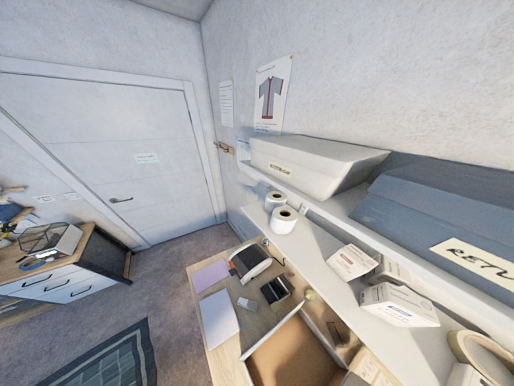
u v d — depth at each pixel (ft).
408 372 0.797
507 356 0.828
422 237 0.529
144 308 3.907
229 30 1.972
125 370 2.971
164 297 4.153
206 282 2.417
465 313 0.989
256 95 1.983
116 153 3.216
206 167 4.540
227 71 2.380
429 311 0.805
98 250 3.789
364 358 1.729
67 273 3.095
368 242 0.653
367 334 0.930
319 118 1.356
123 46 2.344
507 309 0.412
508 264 0.392
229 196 5.242
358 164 0.769
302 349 1.775
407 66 0.816
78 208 3.546
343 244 1.578
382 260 1.104
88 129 2.759
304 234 1.686
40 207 3.163
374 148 1.010
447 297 1.040
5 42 1.874
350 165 0.713
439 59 0.725
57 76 2.213
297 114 1.544
